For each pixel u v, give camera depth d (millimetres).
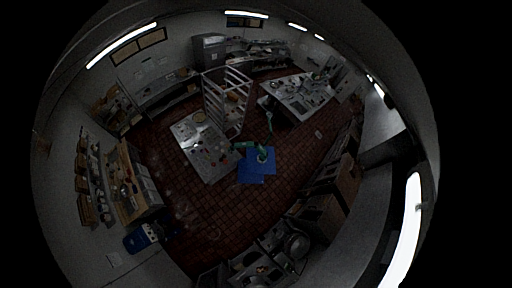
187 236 2234
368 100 1448
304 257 1469
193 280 1737
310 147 3243
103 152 1666
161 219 2218
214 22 1705
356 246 361
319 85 2469
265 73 4344
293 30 2804
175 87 3216
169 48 1850
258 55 3397
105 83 1246
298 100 2633
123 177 1637
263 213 2552
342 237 551
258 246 2077
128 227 1416
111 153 1750
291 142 3218
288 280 1174
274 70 4567
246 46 3151
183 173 2689
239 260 1945
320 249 1352
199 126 2097
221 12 866
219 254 2161
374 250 196
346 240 490
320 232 1354
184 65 2683
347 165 1623
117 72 1328
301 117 2424
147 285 750
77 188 552
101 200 981
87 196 672
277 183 2804
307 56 4020
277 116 3481
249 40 2765
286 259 1397
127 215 1439
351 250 374
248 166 1976
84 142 884
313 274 458
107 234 830
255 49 3475
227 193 2639
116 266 569
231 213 2504
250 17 1844
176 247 2103
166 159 2756
